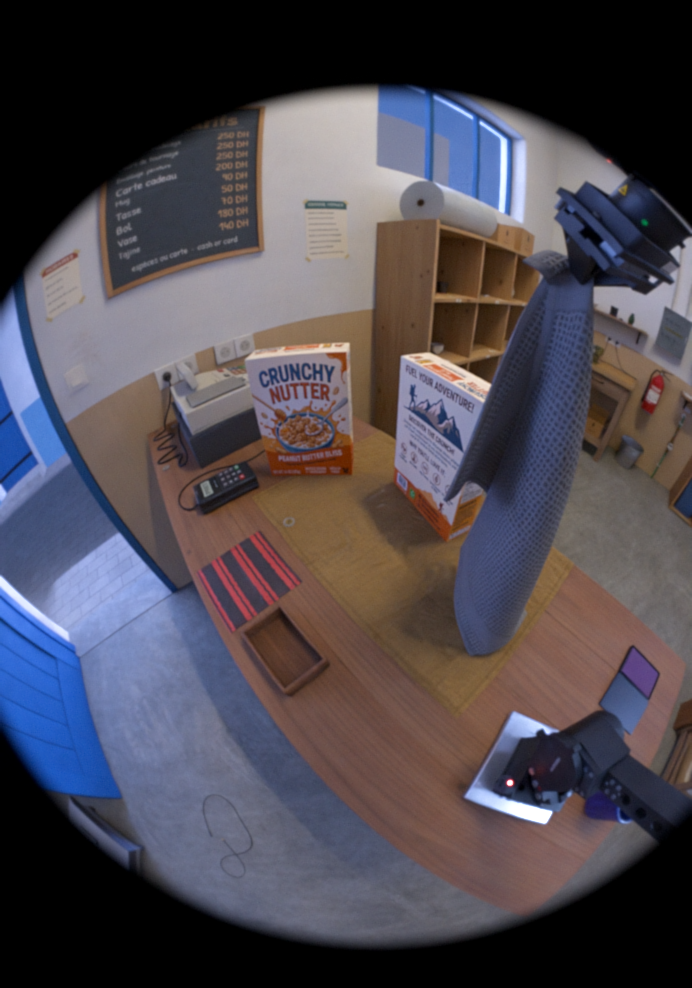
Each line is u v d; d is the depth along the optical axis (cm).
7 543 148.9
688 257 71.2
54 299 32.7
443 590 52.4
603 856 38.4
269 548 57.8
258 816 73.0
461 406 40.9
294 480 71.2
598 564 159.8
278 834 68.2
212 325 86.2
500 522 34.0
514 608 36.7
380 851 65.8
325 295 108.7
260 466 75.2
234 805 74.7
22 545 151.1
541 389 24.4
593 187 6.1
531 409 26.6
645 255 7.7
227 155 34.9
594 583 52.2
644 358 178.2
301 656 43.4
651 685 34.5
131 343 67.5
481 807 27.0
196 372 93.0
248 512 64.3
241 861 53.5
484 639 42.1
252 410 76.2
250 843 62.2
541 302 19.3
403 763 32.9
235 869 49.2
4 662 38.0
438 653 44.6
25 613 71.2
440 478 53.1
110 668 106.2
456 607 47.9
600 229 8.0
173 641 124.6
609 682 37.8
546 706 37.1
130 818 50.4
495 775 29.4
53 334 40.6
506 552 33.3
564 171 96.1
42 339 37.7
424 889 49.4
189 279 67.6
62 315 39.5
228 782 82.1
